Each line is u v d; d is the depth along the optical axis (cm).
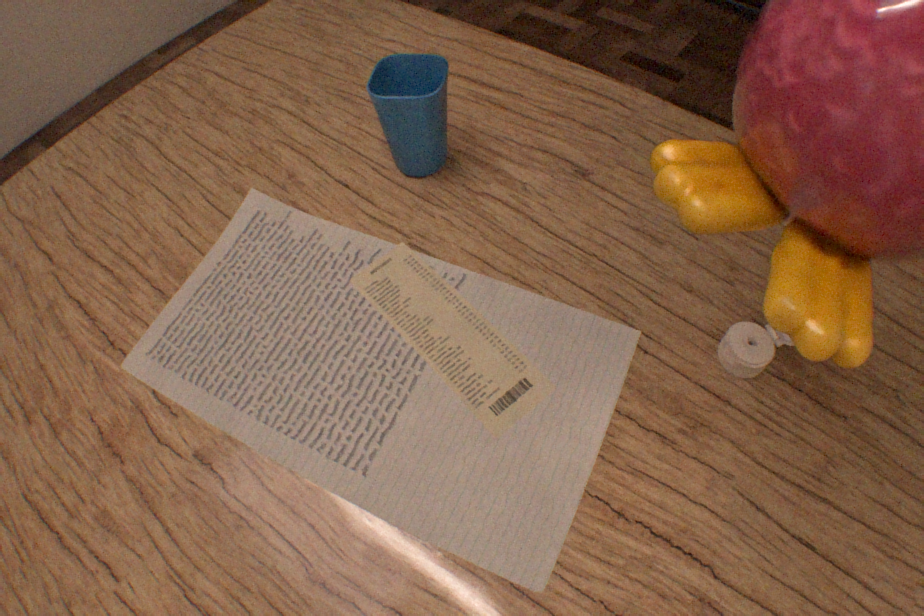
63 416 39.6
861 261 19.5
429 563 32.7
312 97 59.6
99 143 59.0
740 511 32.8
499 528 33.6
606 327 41.1
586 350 40.1
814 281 18.0
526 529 33.5
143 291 46.1
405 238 47.2
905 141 13.7
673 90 56.7
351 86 60.1
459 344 41.1
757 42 18.2
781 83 16.6
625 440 36.2
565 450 36.1
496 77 59.2
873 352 38.1
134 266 47.8
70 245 50.1
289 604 31.6
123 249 49.1
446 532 33.7
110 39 64.1
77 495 35.9
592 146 52.1
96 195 53.8
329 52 64.6
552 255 45.2
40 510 35.3
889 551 30.2
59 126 62.4
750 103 18.7
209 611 31.4
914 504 31.5
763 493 33.3
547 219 47.3
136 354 42.4
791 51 16.1
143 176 54.7
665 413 37.0
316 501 35.3
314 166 53.1
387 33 66.1
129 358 42.2
